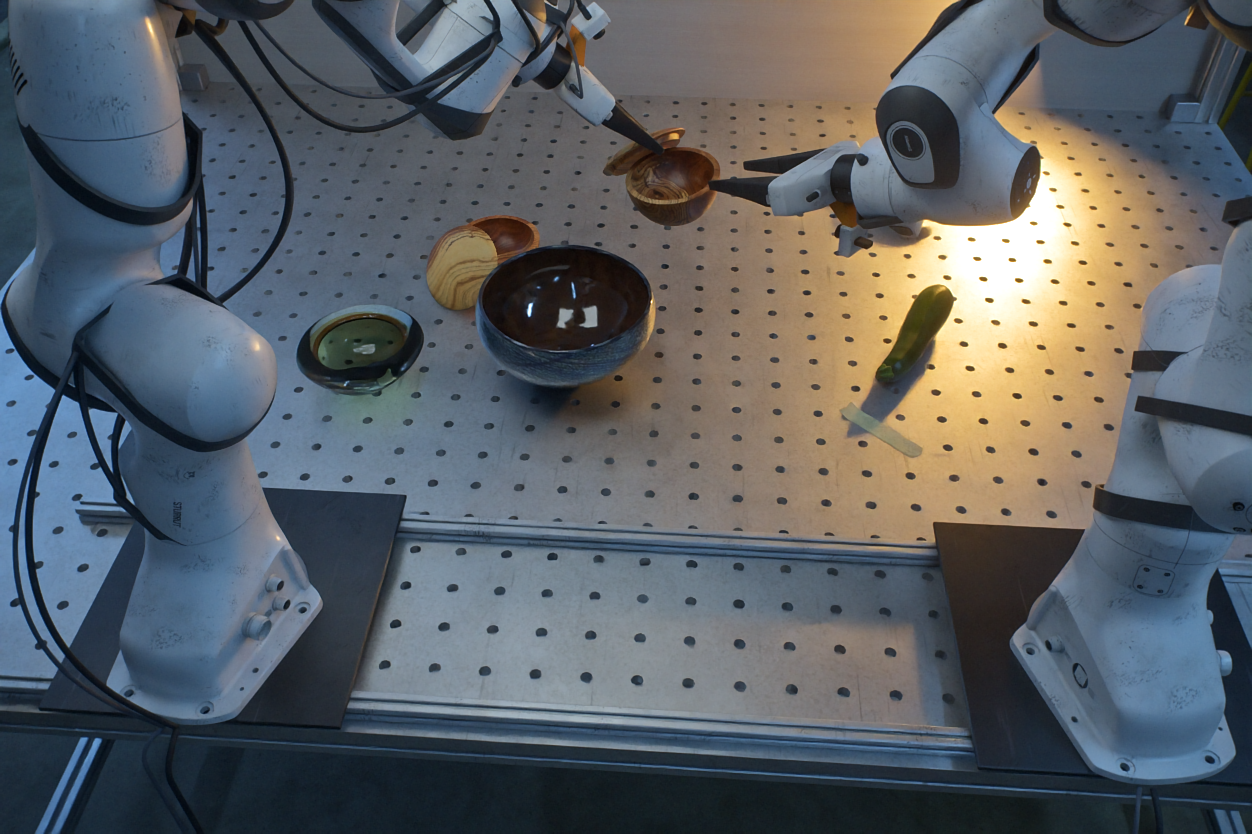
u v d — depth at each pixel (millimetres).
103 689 932
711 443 1326
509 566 1188
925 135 1004
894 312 1512
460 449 1319
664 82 1957
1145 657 962
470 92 1107
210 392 827
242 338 847
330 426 1349
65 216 784
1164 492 909
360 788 1968
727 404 1376
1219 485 771
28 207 3365
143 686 1034
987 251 1618
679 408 1371
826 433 1338
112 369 843
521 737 1038
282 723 1020
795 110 1935
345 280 1569
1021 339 1469
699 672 1090
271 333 1481
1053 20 837
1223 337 776
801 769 1033
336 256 1612
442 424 1351
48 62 726
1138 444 923
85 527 1230
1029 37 1013
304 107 950
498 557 1197
